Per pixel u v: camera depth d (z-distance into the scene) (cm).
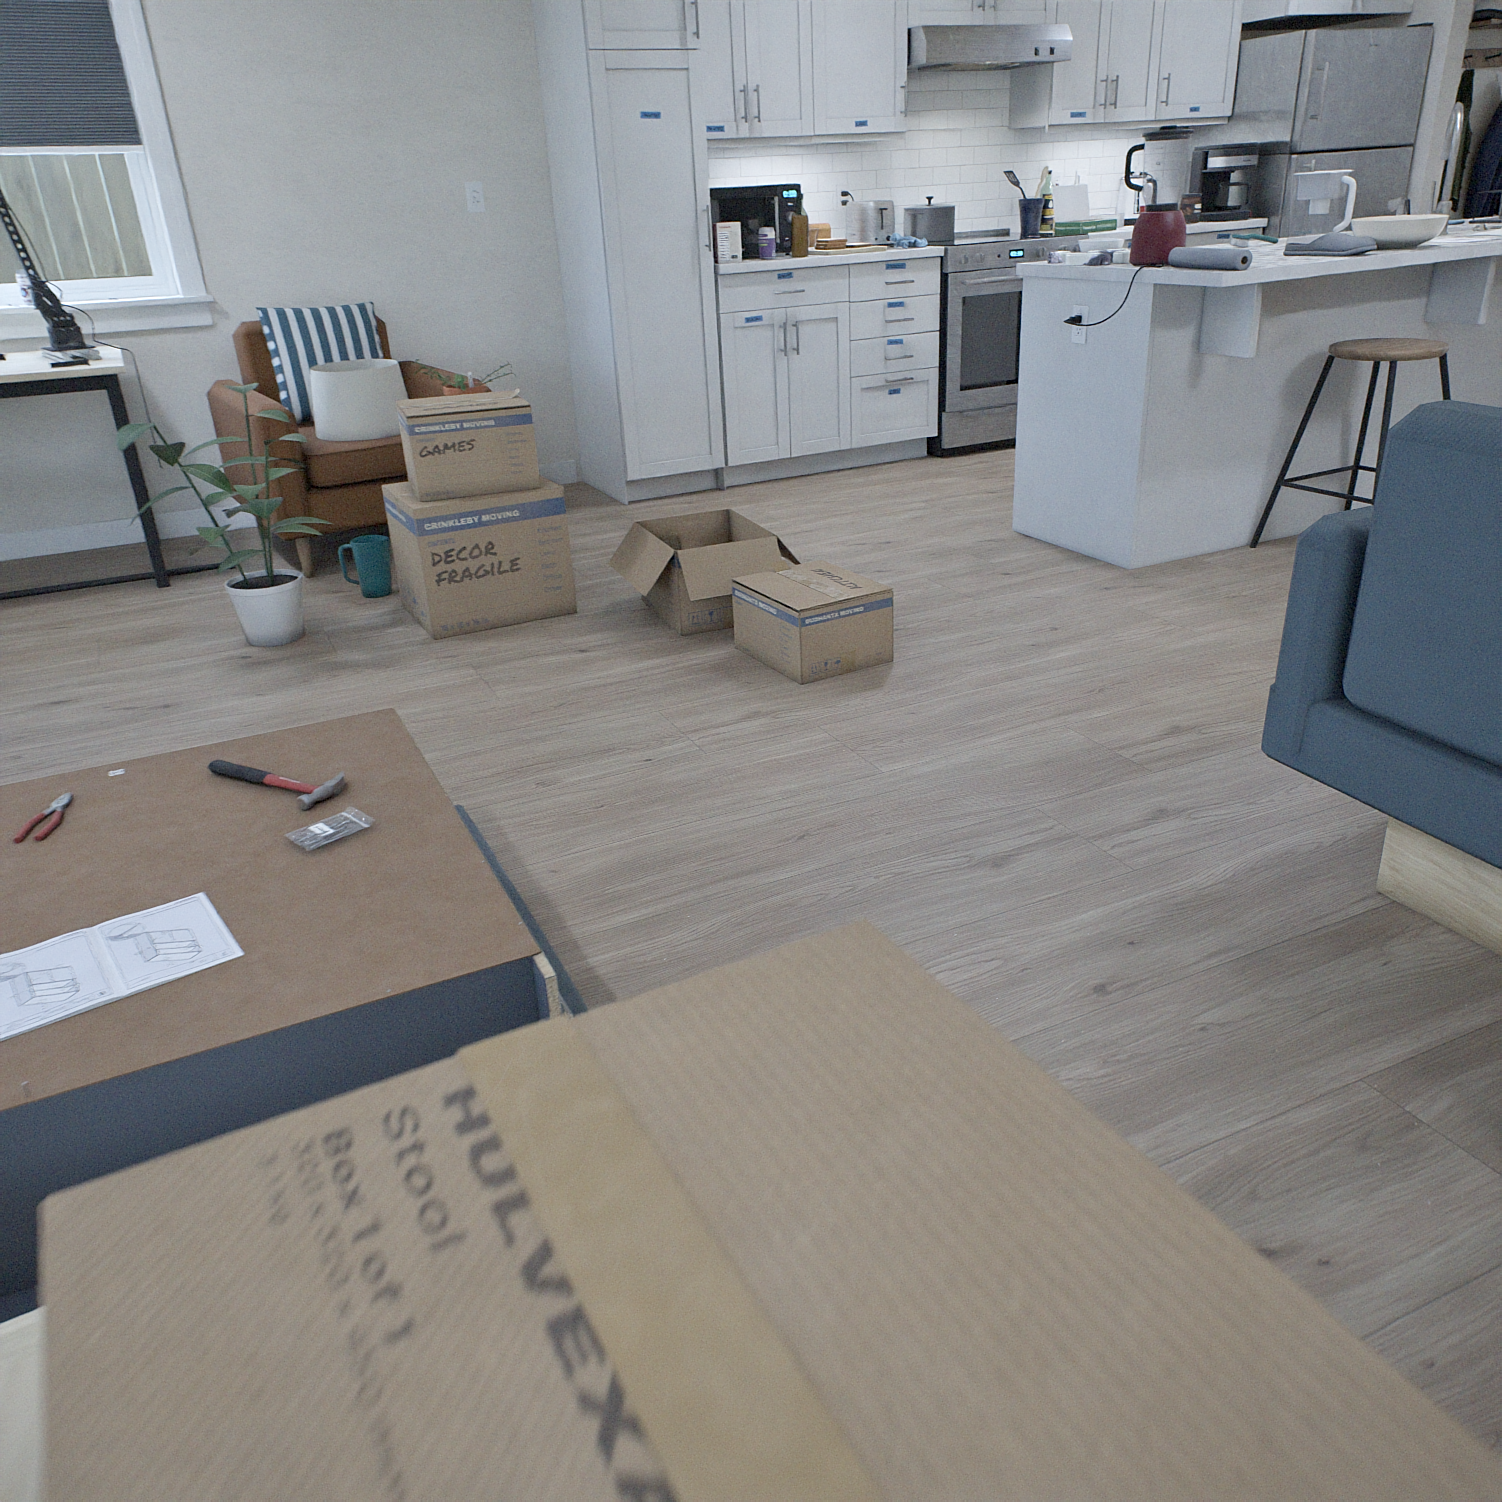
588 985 210.0
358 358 478.9
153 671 363.9
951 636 360.0
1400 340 398.0
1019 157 616.1
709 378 522.5
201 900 182.2
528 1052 51.6
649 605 397.5
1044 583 401.8
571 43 471.2
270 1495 34.7
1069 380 417.2
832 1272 40.6
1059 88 577.3
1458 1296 146.3
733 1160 45.4
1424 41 603.2
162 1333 39.9
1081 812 258.1
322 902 180.5
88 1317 40.6
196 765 227.2
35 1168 146.7
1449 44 603.6
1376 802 210.1
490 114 508.0
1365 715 210.5
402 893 181.7
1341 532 207.3
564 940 223.0
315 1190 45.1
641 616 390.4
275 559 473.1
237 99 469.8
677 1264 41.1
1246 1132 171.6
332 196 493.9
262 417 417.1
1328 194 409.1
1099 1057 187.1
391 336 520.7
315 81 478.4
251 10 462.5
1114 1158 44.7
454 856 191.2
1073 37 572.4
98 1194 45.6
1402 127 615.9
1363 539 206.7
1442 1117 172.8
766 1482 34.2
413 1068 164.0
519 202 524.2
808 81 526.1
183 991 161.7
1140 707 306.5
